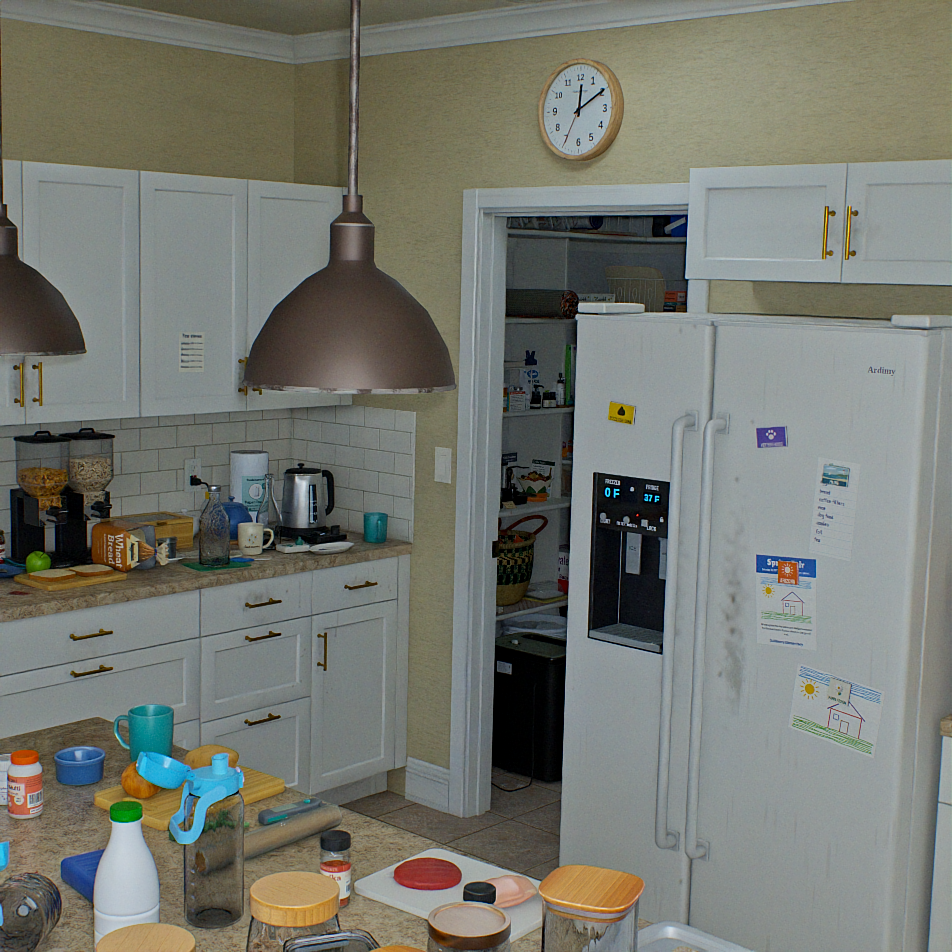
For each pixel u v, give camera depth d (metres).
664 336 3.470
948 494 3.195
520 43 4.704
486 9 4.690
